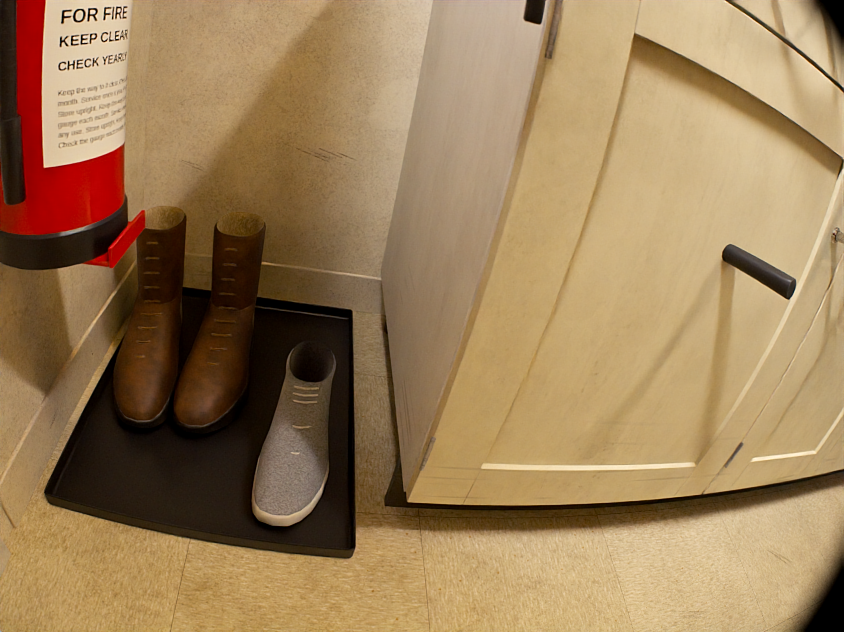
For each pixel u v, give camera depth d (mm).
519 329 444
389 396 891
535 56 337
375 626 523
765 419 524
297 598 544
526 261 409
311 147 932
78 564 517
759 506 697
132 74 781
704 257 408
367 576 584
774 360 467
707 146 350
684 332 454
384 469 746
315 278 1068
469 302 455
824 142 319
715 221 387
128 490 631
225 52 836
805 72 286
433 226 633
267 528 625
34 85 318
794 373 480
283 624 511
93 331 793
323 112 896
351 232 1021
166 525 577
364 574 586
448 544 639
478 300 437
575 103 337
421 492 565
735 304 434
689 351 467
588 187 372
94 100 359
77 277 720
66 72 327
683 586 563
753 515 679
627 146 359
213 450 724
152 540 576
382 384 916
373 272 1067
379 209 995
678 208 384
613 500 591
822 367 487
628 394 498
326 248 1041
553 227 392
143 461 680
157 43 821
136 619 476
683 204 381
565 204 381
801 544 596
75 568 511
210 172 958
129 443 702
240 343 807
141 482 648
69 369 706
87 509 573
